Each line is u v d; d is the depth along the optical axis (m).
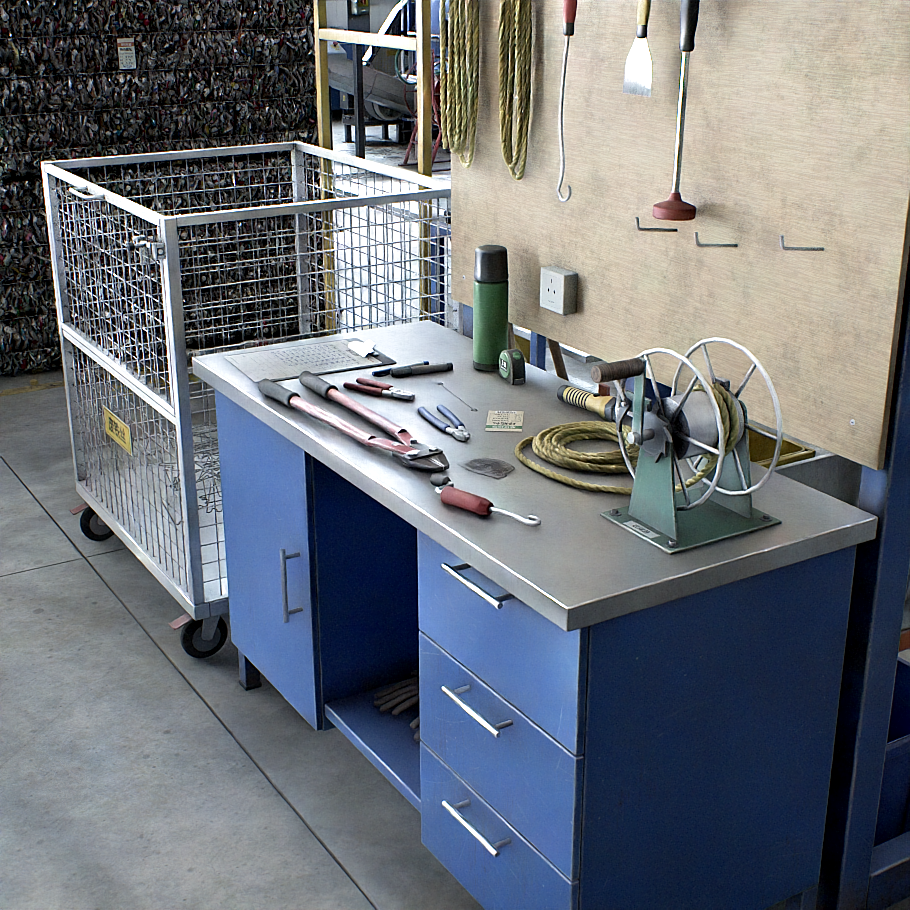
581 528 2.159
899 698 2.884
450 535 2.159
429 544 2.315
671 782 2.163
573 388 2.723
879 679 2.346
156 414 5.308
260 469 2.934
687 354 2.203
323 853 2.744
